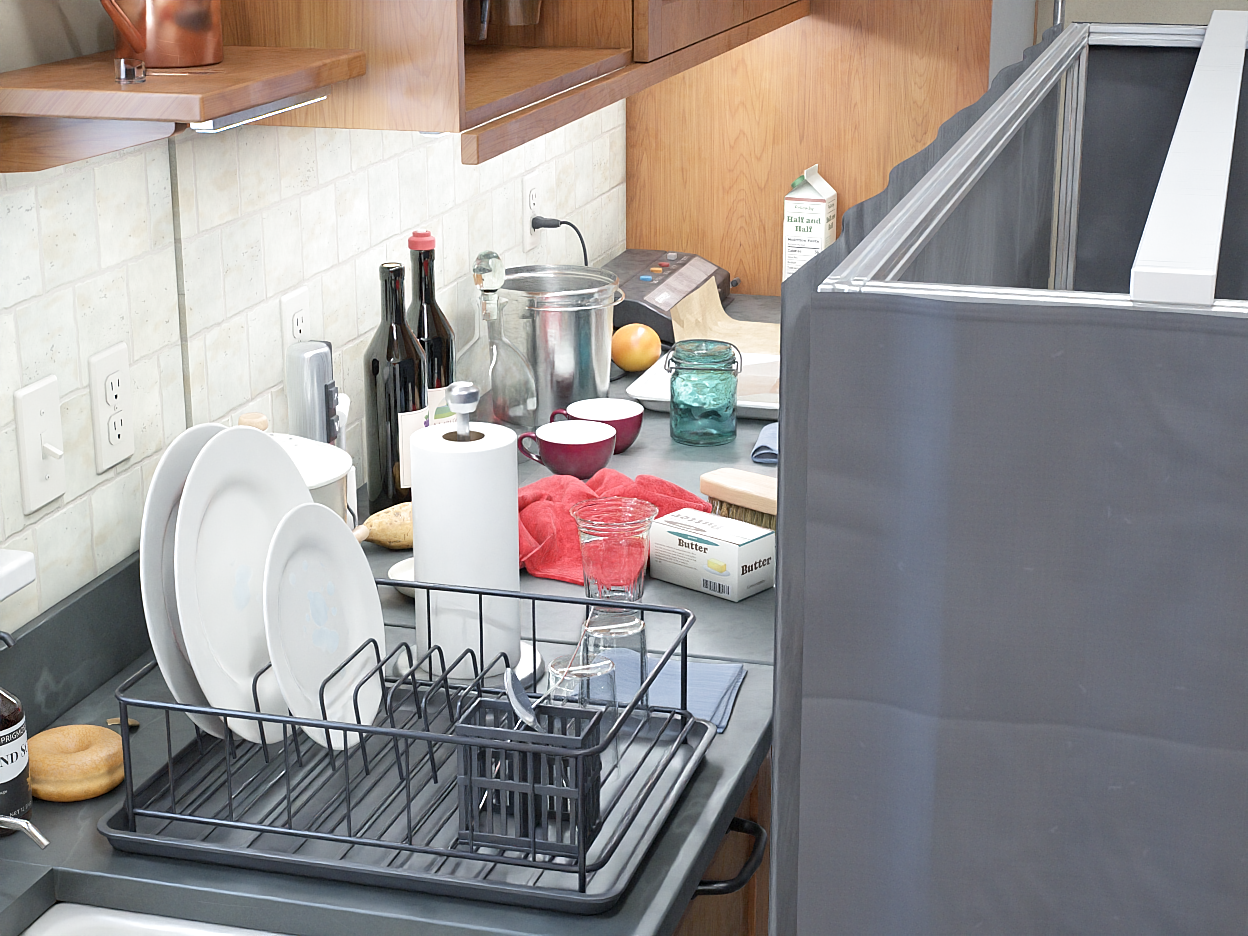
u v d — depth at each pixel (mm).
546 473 2700
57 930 1671
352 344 2599
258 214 2319
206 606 1769
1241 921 1004
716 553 2265
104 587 2044
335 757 1885
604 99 2434
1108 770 1006
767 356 3172
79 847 1733
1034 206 2082
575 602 1902
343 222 2544
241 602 1824
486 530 1997
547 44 2620
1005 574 991
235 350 2291
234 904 1662
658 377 3094
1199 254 980
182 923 1677
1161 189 1148
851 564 1018
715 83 3627
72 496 1995
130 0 1844
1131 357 949
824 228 3529
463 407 1994
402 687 1992
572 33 2607
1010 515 982
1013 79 1864
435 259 2850
